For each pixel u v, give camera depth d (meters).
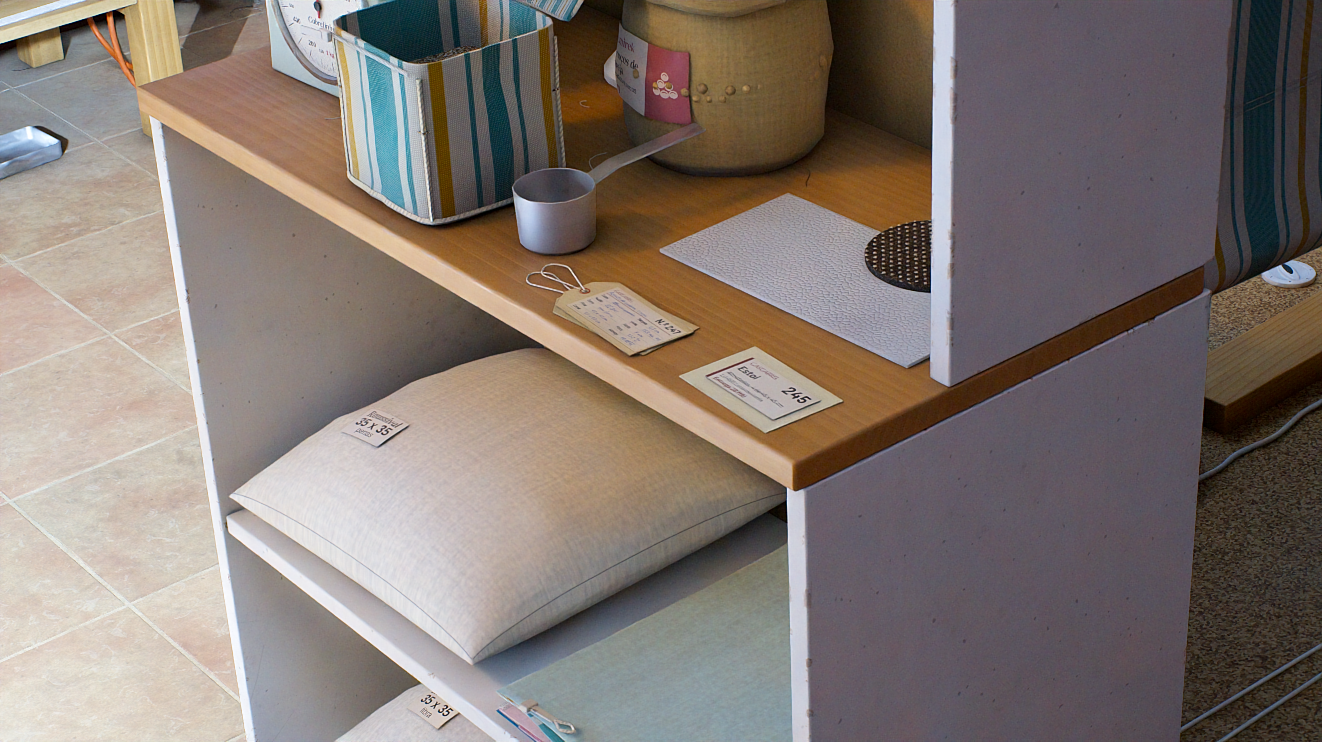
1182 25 1.577
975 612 1.662
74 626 2.890
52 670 2.816
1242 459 2.705
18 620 2.905
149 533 3.055
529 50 1.772
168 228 2.107
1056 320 1.603
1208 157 1.645
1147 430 1.713
